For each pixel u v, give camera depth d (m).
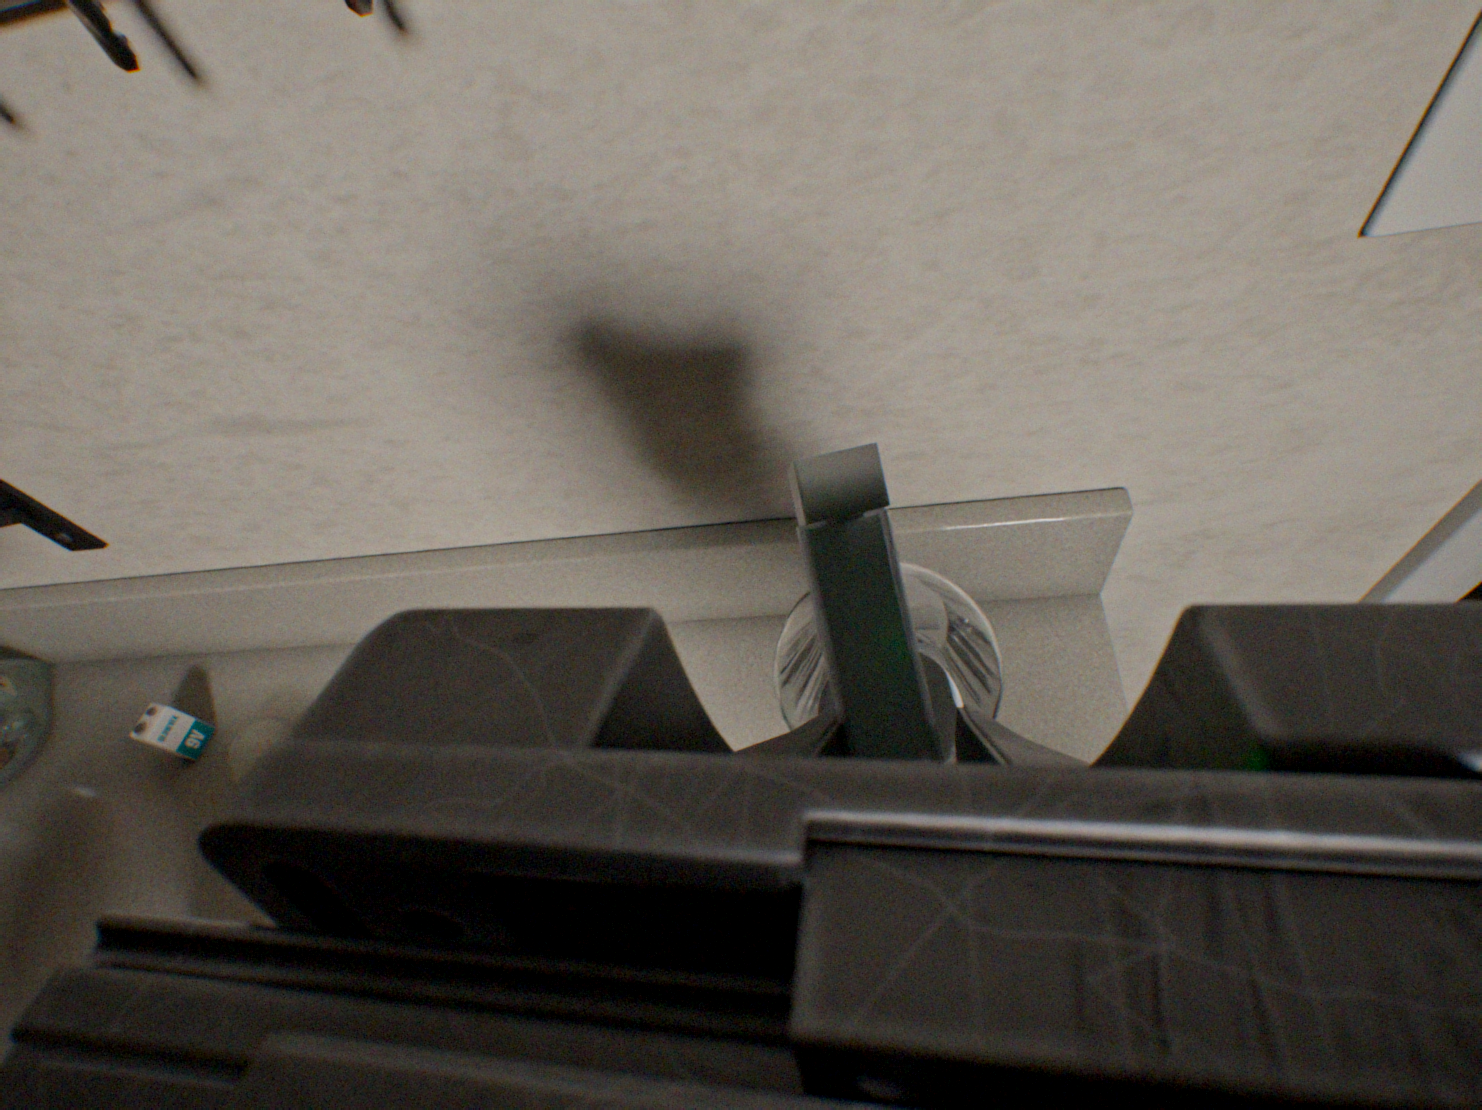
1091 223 0.286
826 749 0.110
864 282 0.311
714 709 0.495
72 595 0.541
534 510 0.457
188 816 0.533
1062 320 0.325
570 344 0.344
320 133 0.265
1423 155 0.255
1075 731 0.443
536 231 0.295
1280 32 0.230
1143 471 0.409
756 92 0.249
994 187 0.275
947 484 0.423
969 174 0.271
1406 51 0.234
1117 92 0.246
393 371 0.362
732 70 0.244
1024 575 0.466
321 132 0.265
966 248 0.296
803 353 0.345
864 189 0.277
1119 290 0.311
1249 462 0.400
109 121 0.263
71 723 0.598
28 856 0.542
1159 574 0.498
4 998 0.490
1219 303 0.315
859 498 0.128
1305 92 0.244
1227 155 0.262
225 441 0.410
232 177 0.280
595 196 0.282
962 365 0.348
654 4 0.229
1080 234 0.290
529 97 0.253
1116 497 0.415
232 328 0.342
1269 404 0.363
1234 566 0.487
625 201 0.284
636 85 0.248
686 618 0.529
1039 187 0.274
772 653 0.508
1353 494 0.420
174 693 0.593
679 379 0.361
